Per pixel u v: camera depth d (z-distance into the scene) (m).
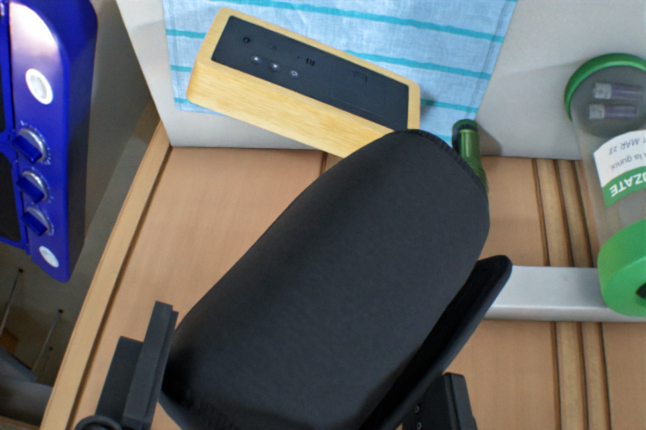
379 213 0.177
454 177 0.194
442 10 0.441
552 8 0.421
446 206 0.186
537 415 0.396
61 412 0.432
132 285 0.512
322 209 0.180
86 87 0.707
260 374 0.150
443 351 0.181
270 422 0.149
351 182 0.184
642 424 0.375
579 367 0.416
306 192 0.205
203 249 0.530
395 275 0.171
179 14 0.479
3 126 0.775
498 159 0.563
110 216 2.226
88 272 2.651
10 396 3.179
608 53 0.443
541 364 0.422
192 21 0.484
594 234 0.493
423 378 0.174
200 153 0.613
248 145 0.603
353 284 0.166
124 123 1.121
